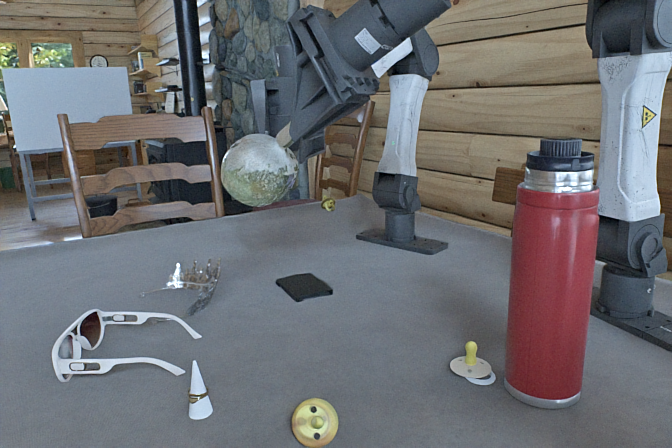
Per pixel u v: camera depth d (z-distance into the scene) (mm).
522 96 1765
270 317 717
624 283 636
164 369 587
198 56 3542
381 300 761
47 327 710
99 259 1017
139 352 630
